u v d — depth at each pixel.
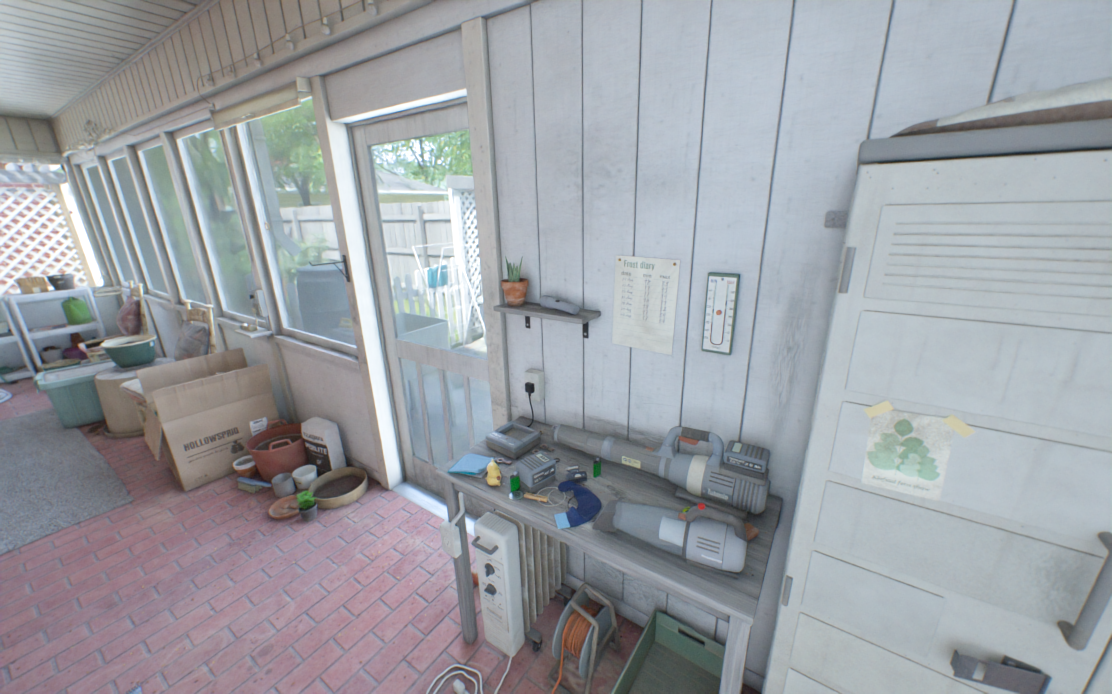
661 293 1.283
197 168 3.114
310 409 2.969
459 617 1.763
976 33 0.797
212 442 2.666
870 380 0.664
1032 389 0.563
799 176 1.012
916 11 0.833
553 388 1.635
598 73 1.215
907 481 0.672
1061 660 0.625
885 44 0.878
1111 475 0.543
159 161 3.503
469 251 5.186
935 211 0.570
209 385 2.567
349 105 1.865
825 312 1.057
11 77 3.228
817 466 0.745
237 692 1.503
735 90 1.038
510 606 1.447
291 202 2.492
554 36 1.259
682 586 0.963
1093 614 0.557
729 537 0.967
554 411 1.665
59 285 4.673
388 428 2.495
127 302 4.166
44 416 3.622
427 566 2.019
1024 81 0.780
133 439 3.238
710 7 1.024
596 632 1.388
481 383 2.030
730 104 1.052
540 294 1.553
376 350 2.349
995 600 0.649
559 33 1.248
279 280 2.852
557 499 1.258
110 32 2.484
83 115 3.890
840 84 0.926
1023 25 0.764
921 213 0.578
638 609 1.696
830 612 0.800
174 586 1.939
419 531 2.242
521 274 1.573
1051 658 0.631
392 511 2.396
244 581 1.958
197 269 3.681
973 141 0.534
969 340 0.585
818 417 0.723
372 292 2.275
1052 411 0.558
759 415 1.218
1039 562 0.607
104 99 3.448
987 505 0.623
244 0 1.978
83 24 2.375
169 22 2.373
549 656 1.601
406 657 1.611
